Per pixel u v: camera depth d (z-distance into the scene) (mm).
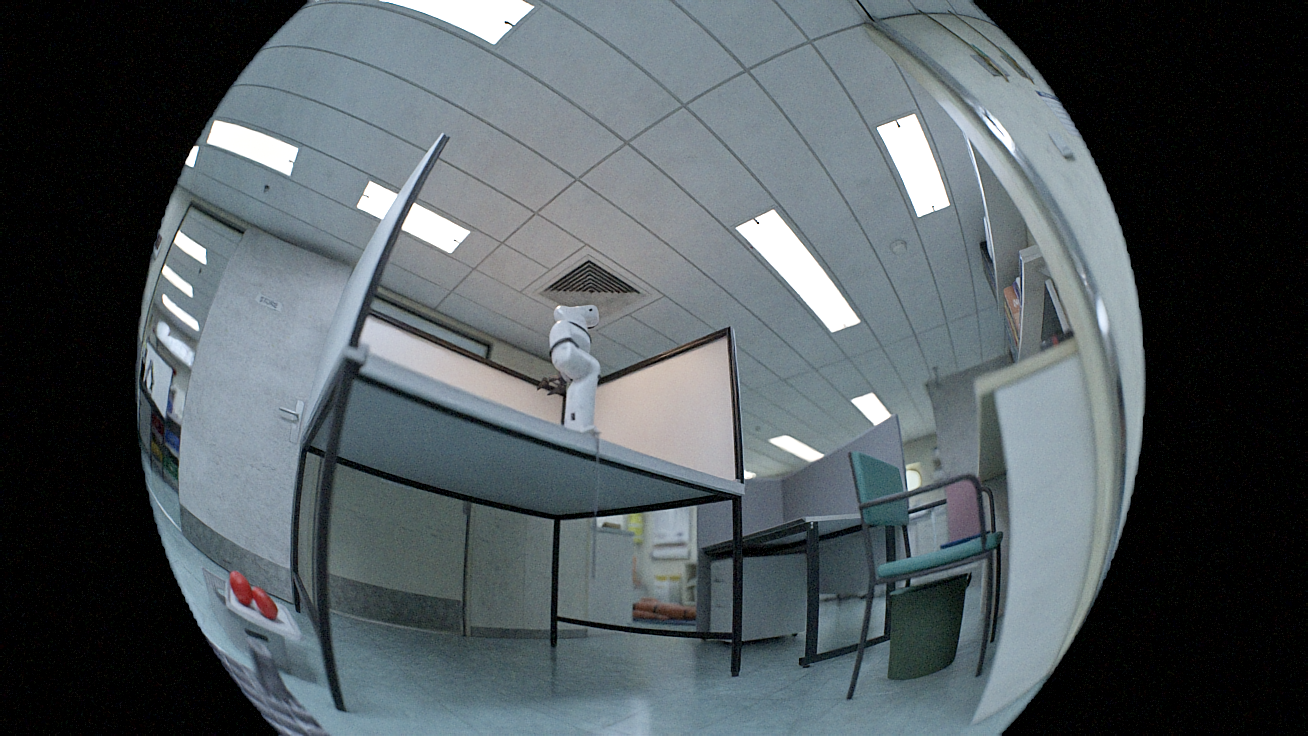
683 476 1589
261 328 1664
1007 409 581
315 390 1382
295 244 1976
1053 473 456
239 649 352
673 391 2433
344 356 843
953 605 950
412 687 942
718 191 1894
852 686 942
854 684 943
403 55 1083
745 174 1787
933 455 4822
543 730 841
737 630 1654
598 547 3344
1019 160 487
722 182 1842
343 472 2018
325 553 675
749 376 3594
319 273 2010
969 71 599
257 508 1402
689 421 2292
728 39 1162
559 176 1823
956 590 971
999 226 1324
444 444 1405
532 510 2557
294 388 1770
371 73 1109
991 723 218
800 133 1543
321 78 994
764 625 2500
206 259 1731
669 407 2415
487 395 2600
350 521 1958
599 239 2215
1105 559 149
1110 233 238
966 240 1909
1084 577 253
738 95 1405
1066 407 462
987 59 490
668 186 1883
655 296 2658
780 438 5014
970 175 1476
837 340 3036
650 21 1109
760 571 2656
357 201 1790
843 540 2424
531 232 2154
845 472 2572
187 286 1881
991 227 1349
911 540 4334
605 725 941
